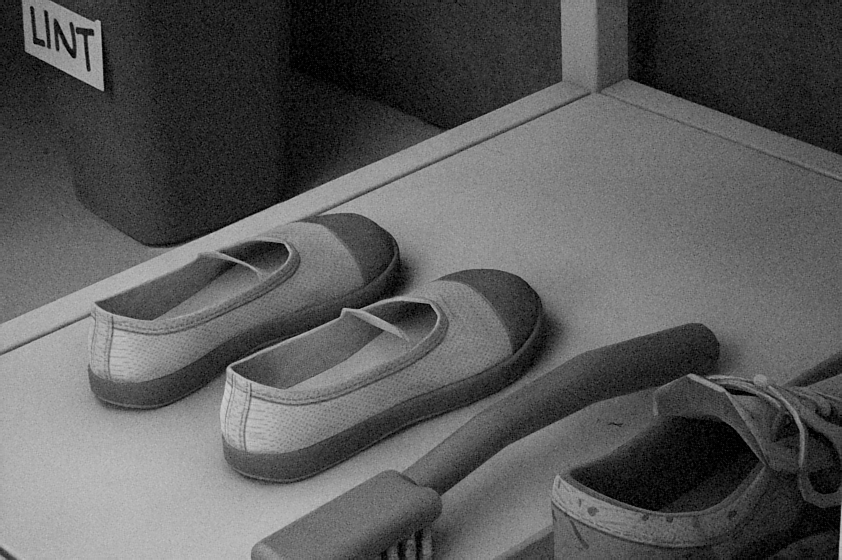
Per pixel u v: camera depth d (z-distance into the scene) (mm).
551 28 1392
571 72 1299
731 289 1067
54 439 978
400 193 1181
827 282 1068
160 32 1301
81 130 1383
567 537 770
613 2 1272
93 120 1361
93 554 898
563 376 921
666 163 1196
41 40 1358
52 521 920
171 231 1379
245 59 1353
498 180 1188
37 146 1534
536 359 1018
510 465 940
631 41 1340
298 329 1044
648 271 1088
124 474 949
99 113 1349
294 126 1542
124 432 980
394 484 871
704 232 1122
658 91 1283
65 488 942
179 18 1305
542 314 1022
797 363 1002
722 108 1302
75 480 947
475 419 895
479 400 988
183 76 1327
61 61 1343
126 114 1327
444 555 884
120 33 1292
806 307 1048
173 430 979
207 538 903
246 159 1390
